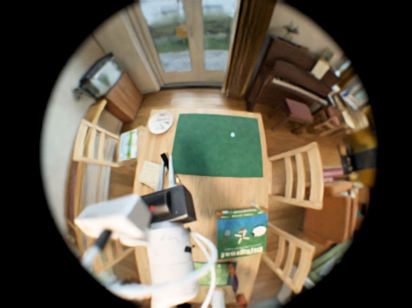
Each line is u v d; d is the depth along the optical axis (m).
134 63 1.010
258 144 0.603
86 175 0.805
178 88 1.722
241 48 0.786
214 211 0.501
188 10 0.499
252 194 0.524
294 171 1.285
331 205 0.585
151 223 0.124
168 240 0.100
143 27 0.599
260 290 0.692
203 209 0.504
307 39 0.453
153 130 0.619
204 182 0.544
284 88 0.895
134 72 1.175
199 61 1.295
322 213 0.676
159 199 0.135
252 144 0.602
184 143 0.603
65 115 0.443
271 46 0.610
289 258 0.351
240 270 0.379
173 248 0.093
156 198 0.138
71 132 0.563
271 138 1.432
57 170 0.388
